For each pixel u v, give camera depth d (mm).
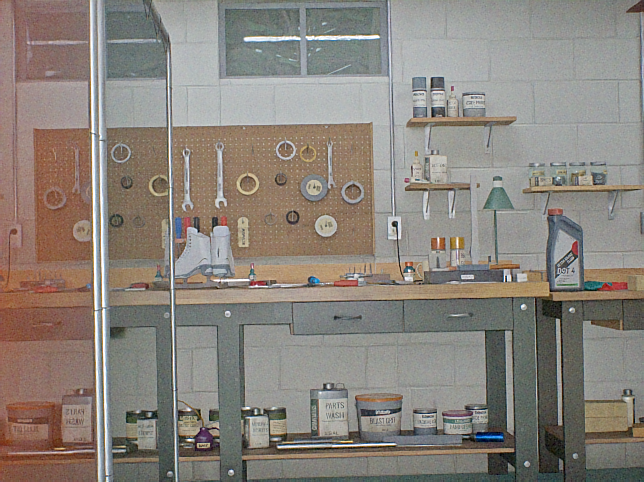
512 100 5527
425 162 5407
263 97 5484
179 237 5394
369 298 4733
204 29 5480
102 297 2171
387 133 5502
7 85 1413
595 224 5530
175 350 3629
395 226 5412
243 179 5447
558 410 5506
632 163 5542
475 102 5388
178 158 5437
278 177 5453
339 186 5462
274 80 5488
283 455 4796
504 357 5432
